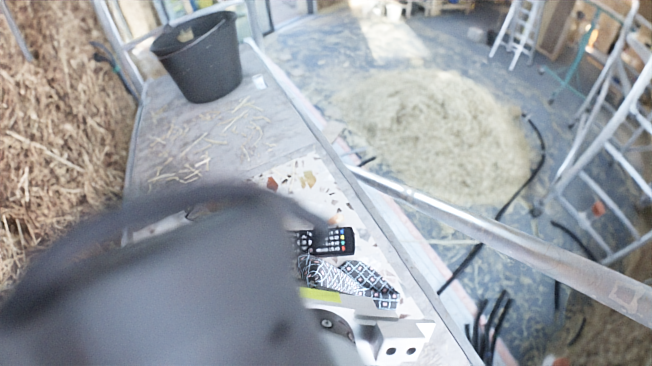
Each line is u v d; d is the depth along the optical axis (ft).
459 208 1.187
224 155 1.888
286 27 12.124
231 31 2.017
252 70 2.746
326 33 11.118
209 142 1.999
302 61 9.243
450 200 5.039
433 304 1.128
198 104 2.397
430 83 5.783
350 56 9.312
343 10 13.787
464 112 5.217
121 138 2.658
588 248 3.763
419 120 5.542
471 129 5.201
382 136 5.972
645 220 3.610
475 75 8.350
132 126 3.071
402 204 5.071
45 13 1.064
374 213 1.498
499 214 4.618
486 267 4.039
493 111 5.492
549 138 6.099
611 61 3.749
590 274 0.479
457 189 4.995
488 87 7.823
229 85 2.379
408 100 5.917
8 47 0.630
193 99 2.326
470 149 5.181
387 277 1.252
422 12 13.669
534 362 2.662
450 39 10.650
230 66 2.243
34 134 1.020
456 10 14.599
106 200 2.032
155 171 1.835
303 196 1.609
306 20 12.734
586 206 4.460
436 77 6.265
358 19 12.443
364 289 1.157
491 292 3.719
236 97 2.398
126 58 2.528
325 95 7.627
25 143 0.865
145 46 5.631
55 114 1.258
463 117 5.290
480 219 1.033
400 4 12.344
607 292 0.393
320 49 9.886
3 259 0.473
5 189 0.658
